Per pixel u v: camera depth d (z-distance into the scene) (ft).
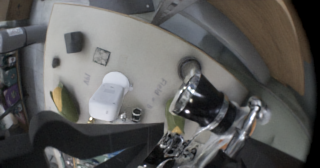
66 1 2.534
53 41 0.893
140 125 0.213
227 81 0.858
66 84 1.111
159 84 0.988
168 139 0.235
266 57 0.410
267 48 0.321
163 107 1.096
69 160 1.897
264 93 0.632
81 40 0.875
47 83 1.139
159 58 0.879
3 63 2.717
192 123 1.149
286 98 0.302
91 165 1.821
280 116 0.366
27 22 2.859
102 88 0.829
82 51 0.924
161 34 0.783
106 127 0.176
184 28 1.461
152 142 0.227
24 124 5.258
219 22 0.496
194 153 0.226
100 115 0.692
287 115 0.274
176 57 0.852
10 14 1.804
